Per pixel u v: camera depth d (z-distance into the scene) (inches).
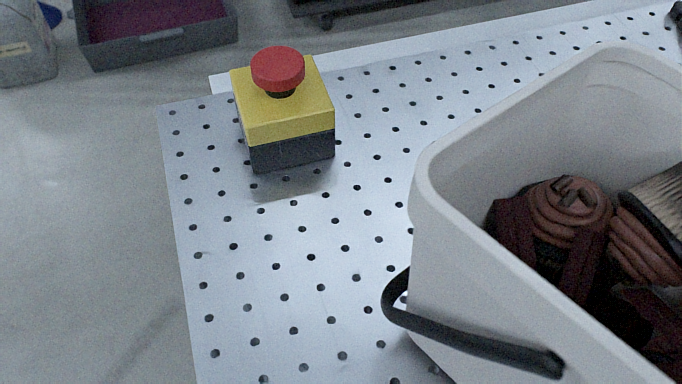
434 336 11.03
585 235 12.69
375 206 16.95
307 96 16.82
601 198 13.10
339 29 81.32
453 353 12.20
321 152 17.79
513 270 8.64
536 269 13.15
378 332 14.47
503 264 8.74
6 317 53.72
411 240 16.20
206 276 15.48
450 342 10.64
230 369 13.88
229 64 76.54
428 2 85.39
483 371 11.55
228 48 78.66
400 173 17.74
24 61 71.33
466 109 19.52
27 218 60.80
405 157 18.16
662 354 11.32
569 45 21.67
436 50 21.51
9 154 66.47
